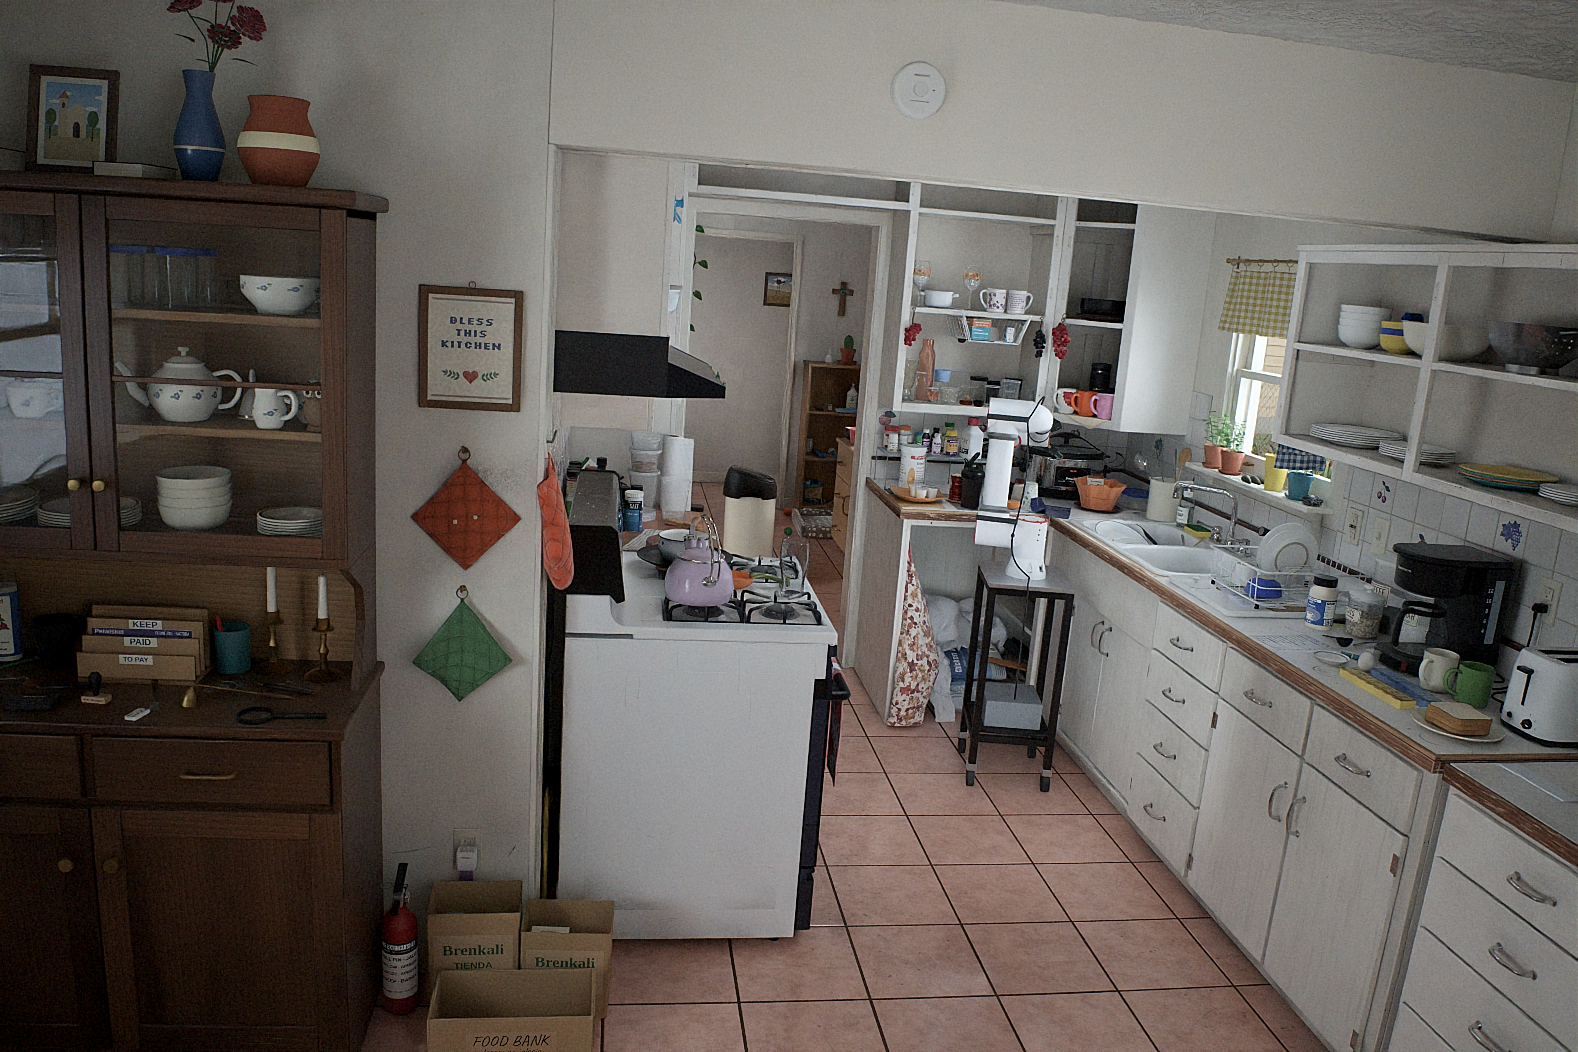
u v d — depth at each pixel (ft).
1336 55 8.930
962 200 16.530
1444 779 7.839
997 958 10.397
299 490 8.473
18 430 8.094
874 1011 9.521
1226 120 8.924
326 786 7.625
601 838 9.853
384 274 8.311
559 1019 8.331
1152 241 15.183
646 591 10.529
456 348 8.483
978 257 16.745
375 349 8.318
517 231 8.376
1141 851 12.603
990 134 8.696
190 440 8.284
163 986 7.795
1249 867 10.231
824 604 21.127
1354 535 12.030
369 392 8.186
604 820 9.820
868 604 17.023
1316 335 11.743
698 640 9.592
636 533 12.957
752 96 8.396
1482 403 10.273
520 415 8.672
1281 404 11.823
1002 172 8.773
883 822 12.877
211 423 7.675
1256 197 9.095
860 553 17.505
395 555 8.771
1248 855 10.259
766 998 9.582
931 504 15.460
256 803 7.587
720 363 31.290
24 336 7.962
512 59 8.110
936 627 16.580
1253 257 14.299
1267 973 10.299
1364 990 8.541
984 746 15.199
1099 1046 9.240
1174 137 8.897
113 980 7.711
